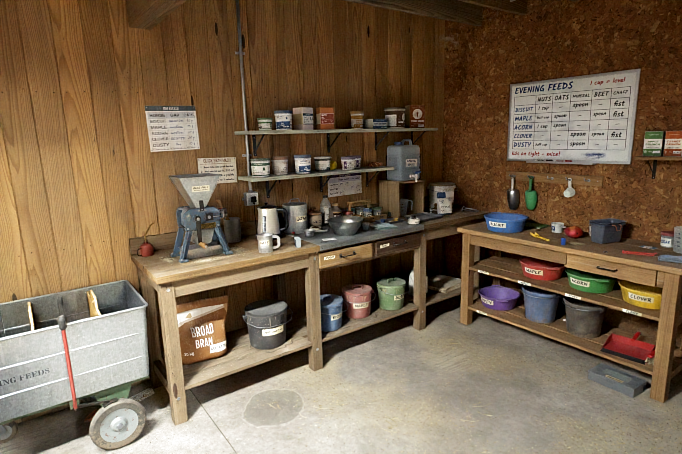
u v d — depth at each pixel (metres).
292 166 3.283
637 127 2.899
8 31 2.220
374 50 3.575
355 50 3.466
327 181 3.373
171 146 2.750
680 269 2.346
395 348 3.250
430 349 3.221
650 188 2.888
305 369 2.986
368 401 2.612
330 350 3.245
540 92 3.372
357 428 2.375
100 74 2.477
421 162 4.076
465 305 3.594
